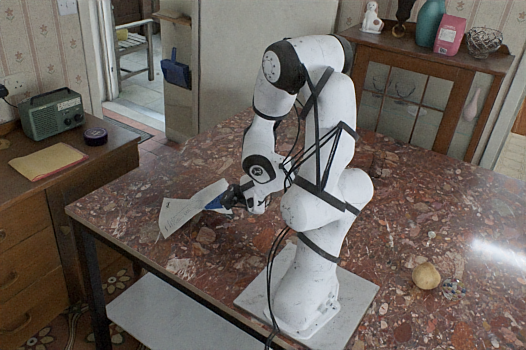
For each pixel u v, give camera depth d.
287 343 1.115
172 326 1.810
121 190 1.609
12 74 1.810
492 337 1.176
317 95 0.909
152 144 3.523
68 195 1.705
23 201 1.535
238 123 2.138
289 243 1.409
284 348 1.147
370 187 1.068
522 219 1.638
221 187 1.536
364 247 1.442
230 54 2.688
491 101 1.890
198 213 1.462
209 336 1.783
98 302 1.748
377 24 2.130
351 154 0.976
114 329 2.052
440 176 1.855
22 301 1.687
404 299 1.265
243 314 1.180
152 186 1.644
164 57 3.263
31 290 1.706
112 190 1.605
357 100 2.205
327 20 2.282
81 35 2.022
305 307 1.108
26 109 1.723
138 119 3.873
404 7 2.029
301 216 0.968
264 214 1.550
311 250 1.086
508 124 2.162
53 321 2.065
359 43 2.063
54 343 1.968
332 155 0.933
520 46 2.009
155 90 4.441
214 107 2.940
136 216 1.491
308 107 0.937
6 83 1.796
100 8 3.704
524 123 4.396
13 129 1.859
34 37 1.839
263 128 1.319
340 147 0.949
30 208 1.570
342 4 2.373
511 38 2.015
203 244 1.398
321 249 1.074
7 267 1.574
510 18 1.984
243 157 1.275
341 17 2.406
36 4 1.797
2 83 1.783
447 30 1.888
